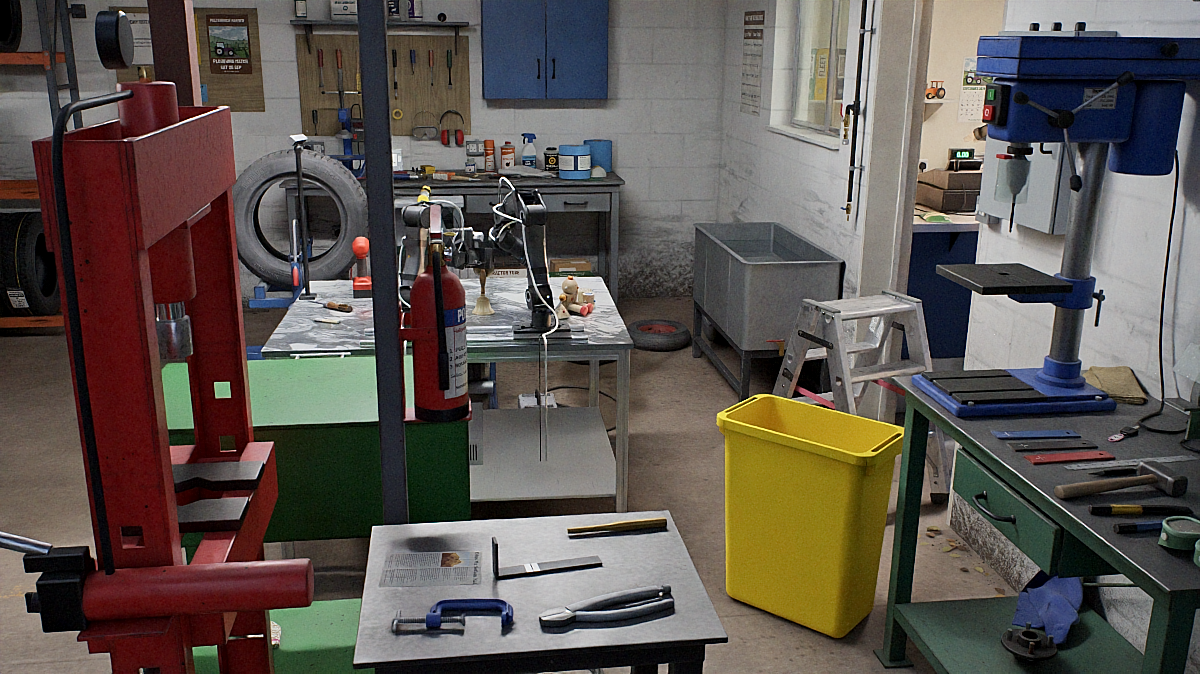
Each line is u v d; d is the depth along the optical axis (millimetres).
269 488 2123
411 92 6689
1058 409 2626
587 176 6462
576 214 7075
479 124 6822
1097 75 2434
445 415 2127
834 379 3986
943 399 2660
